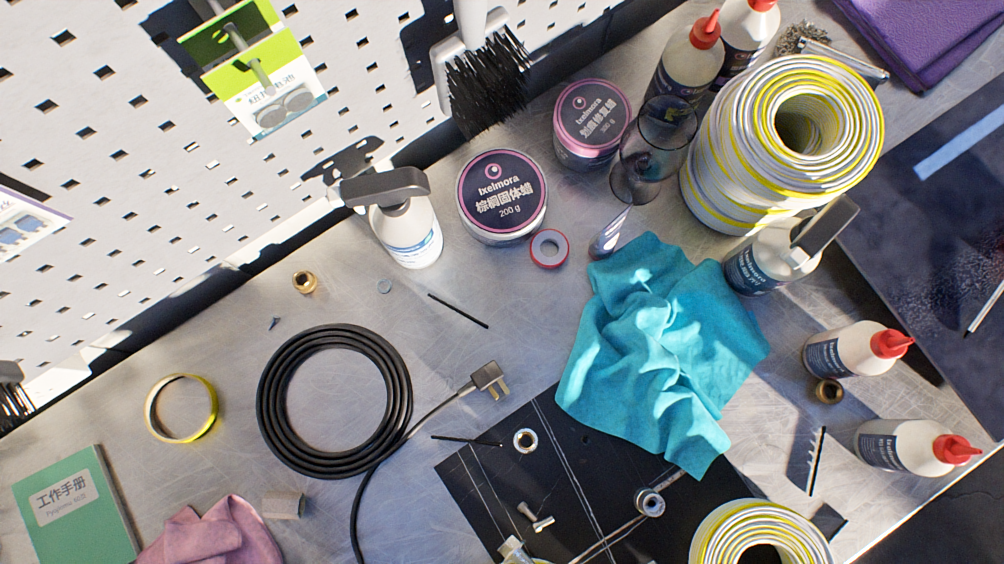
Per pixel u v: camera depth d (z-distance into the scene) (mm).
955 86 924
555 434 841
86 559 806
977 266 832
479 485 830
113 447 840
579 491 830
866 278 839
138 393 851
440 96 607
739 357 857
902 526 1691
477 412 848
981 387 811
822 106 723
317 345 854
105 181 492
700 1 945
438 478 835
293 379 855
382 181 651
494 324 867
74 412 847
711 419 820
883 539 1686
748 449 842
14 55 360
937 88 924
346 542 822
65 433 843
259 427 832
